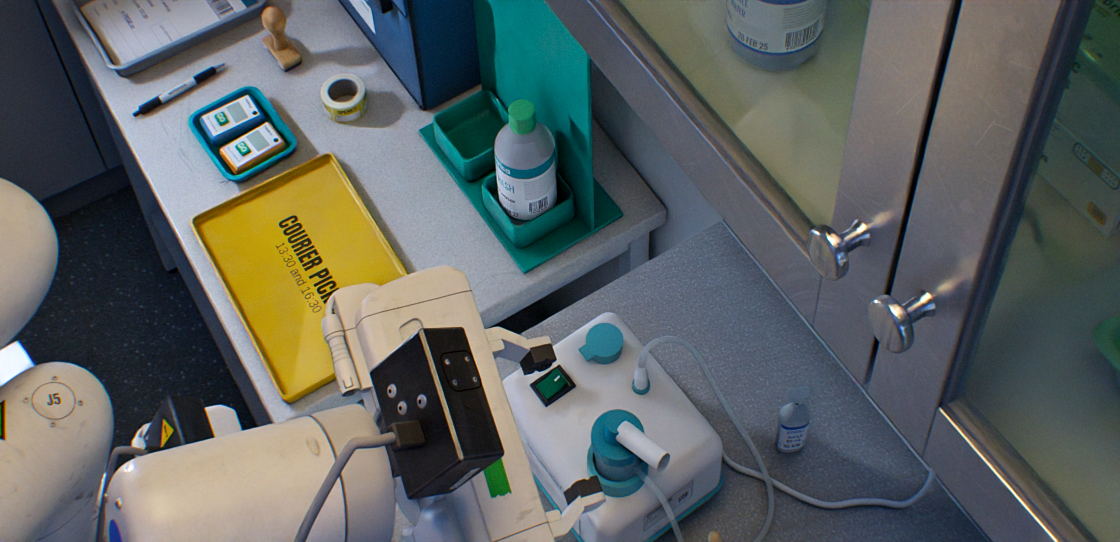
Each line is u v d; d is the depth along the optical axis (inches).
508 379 51.94
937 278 25.45
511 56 66.08
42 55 96.28
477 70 72.17
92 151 103.63
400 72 72.53
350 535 27.70
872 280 27.55
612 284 59.08
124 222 108.82
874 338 28.50
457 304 31.25
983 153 22.76
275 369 62.56
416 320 30.74
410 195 68.67
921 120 23.90
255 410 90.35
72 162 103.28
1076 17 20.06
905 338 25.44
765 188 30.65
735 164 31.24
